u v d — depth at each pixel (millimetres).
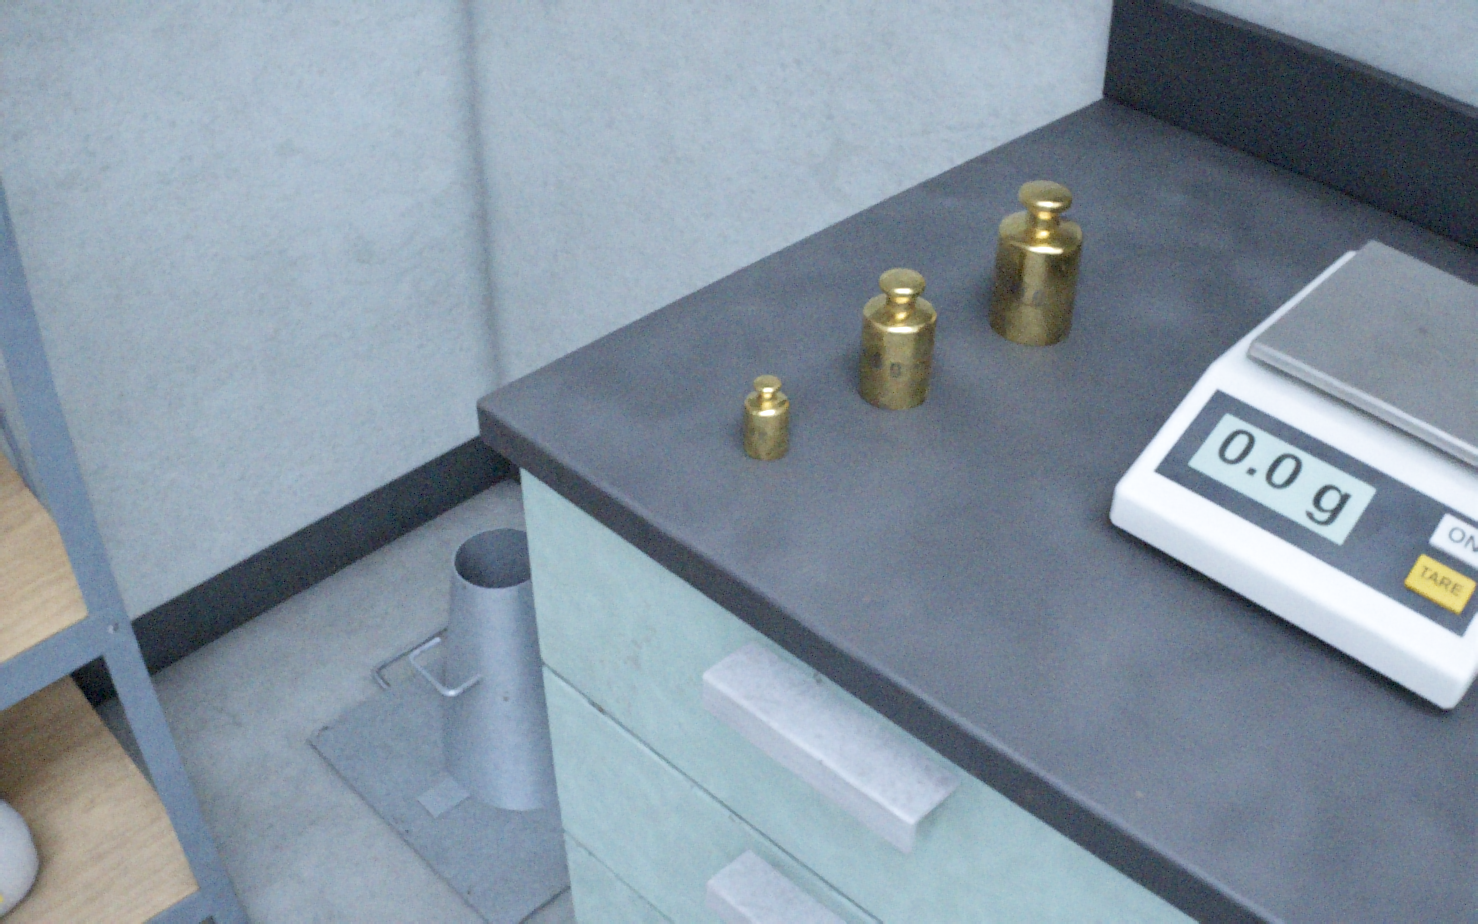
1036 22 1166
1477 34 885
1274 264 908
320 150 1687
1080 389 785
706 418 759
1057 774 563
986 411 767
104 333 1568
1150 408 771
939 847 663
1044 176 1002
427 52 1739
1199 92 1057
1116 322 843
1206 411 678
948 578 659
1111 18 1086
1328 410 663
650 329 830
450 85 1789
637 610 772
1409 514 613
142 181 1521
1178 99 1074
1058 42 1159
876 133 1355
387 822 1641
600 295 1807
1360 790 549
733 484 715
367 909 1541
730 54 1451
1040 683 605
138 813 1487
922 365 755
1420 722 579
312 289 1771
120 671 1220
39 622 1161
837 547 677
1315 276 897
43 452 1072
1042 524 691
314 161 1688
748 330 830
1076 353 815
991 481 718
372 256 1820
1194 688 601
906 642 626
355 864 1592
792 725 655
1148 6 1056
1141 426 757
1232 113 1044
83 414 1590
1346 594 599
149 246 1565
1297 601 612
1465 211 931
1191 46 1044
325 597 1963
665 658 772
